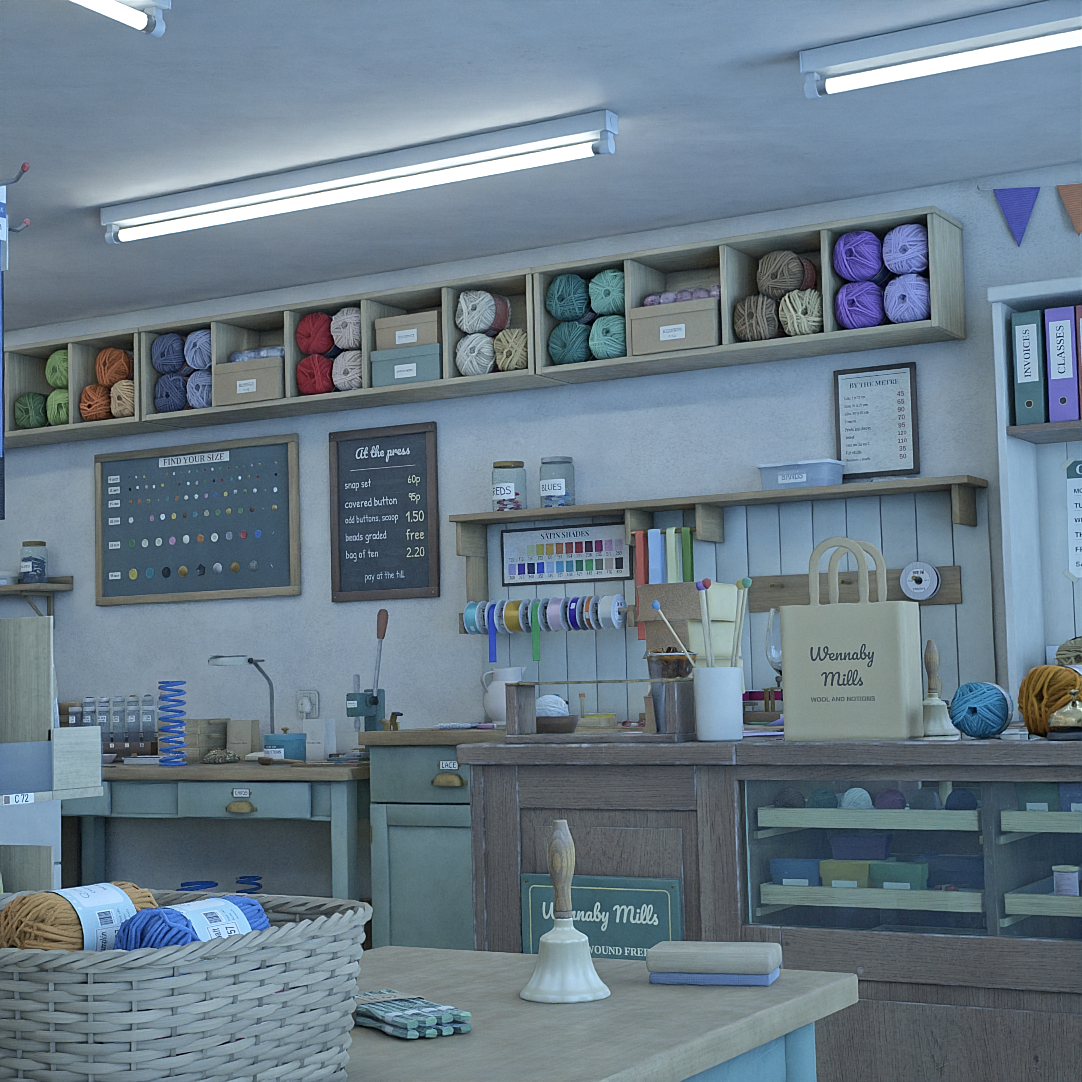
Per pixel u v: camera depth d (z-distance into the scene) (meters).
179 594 6.263
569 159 4.369
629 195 5.068
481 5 3.621
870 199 5.136
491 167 4.458
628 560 5.430
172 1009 1.180
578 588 5.516
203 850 6.185
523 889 3.211
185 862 6.221
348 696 5.516
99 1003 1.160
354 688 5.526
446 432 5.791
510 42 3.833
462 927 4.964
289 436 6.066
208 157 4.608
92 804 5.642
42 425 6.389
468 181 4.885
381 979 1.847
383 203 5.087
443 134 4.462
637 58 3.952
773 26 3.780
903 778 2.897
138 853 6.324
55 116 4.253
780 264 5.026
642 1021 1.586
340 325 5.738
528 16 3.687
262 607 6.115
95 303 6.305
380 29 3.739
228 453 6.205
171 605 6.308
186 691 6.256
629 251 5.502
